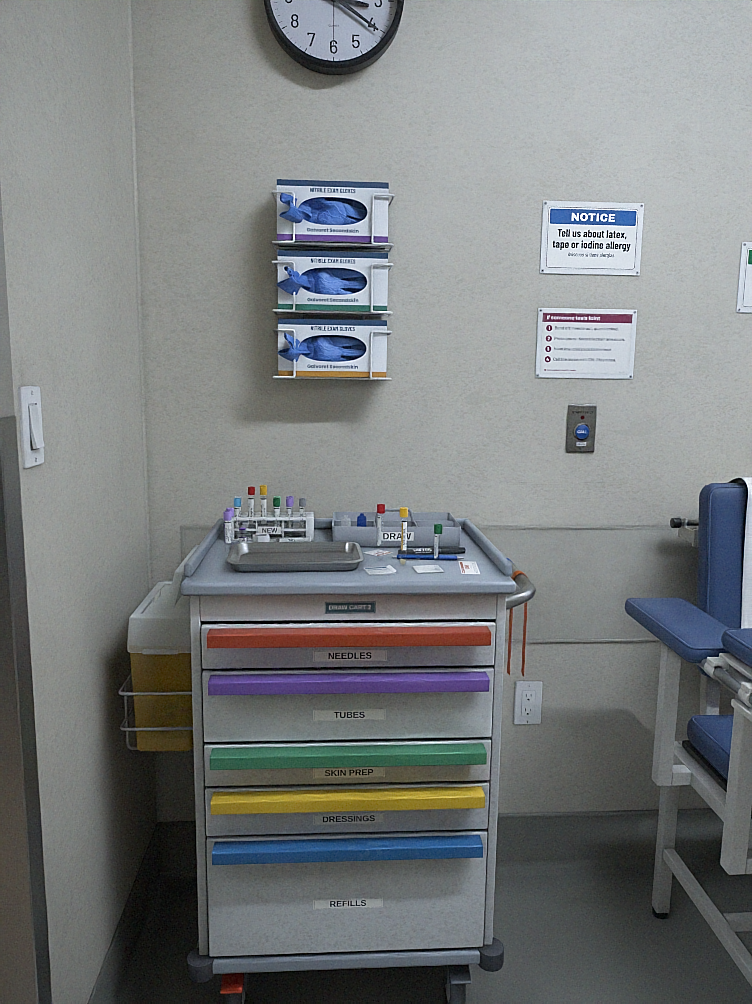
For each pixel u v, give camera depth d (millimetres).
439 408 1821
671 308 1818
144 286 1734
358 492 1840
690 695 1981
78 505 1324
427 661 1365
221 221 1722
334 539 1589
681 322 1825
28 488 1103
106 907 1499
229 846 1380
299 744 1375
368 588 1330
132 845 1697
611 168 1758
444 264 1769
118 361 1574
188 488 1813
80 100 1329
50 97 1186
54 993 1214
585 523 1889
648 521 1899
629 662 1955
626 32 1714
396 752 1358
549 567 1900
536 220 1766
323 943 1440
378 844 1392
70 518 1283
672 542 1910
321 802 1358
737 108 1755
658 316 1819
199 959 1432
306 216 1657
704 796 1605
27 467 1086
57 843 1226
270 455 1813
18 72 1064
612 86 1730
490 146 1734
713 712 1772
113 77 1532
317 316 1769
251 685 1315
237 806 1349
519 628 1920
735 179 1780
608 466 1870
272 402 1793
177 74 1668
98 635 1442
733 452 1885
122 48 1598
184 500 1817
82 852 1351
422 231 1754
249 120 1692
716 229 1796
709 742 1642
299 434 1809
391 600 1357
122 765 1613
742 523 1693
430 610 1364
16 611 1030
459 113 1718
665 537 1907
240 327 1762
